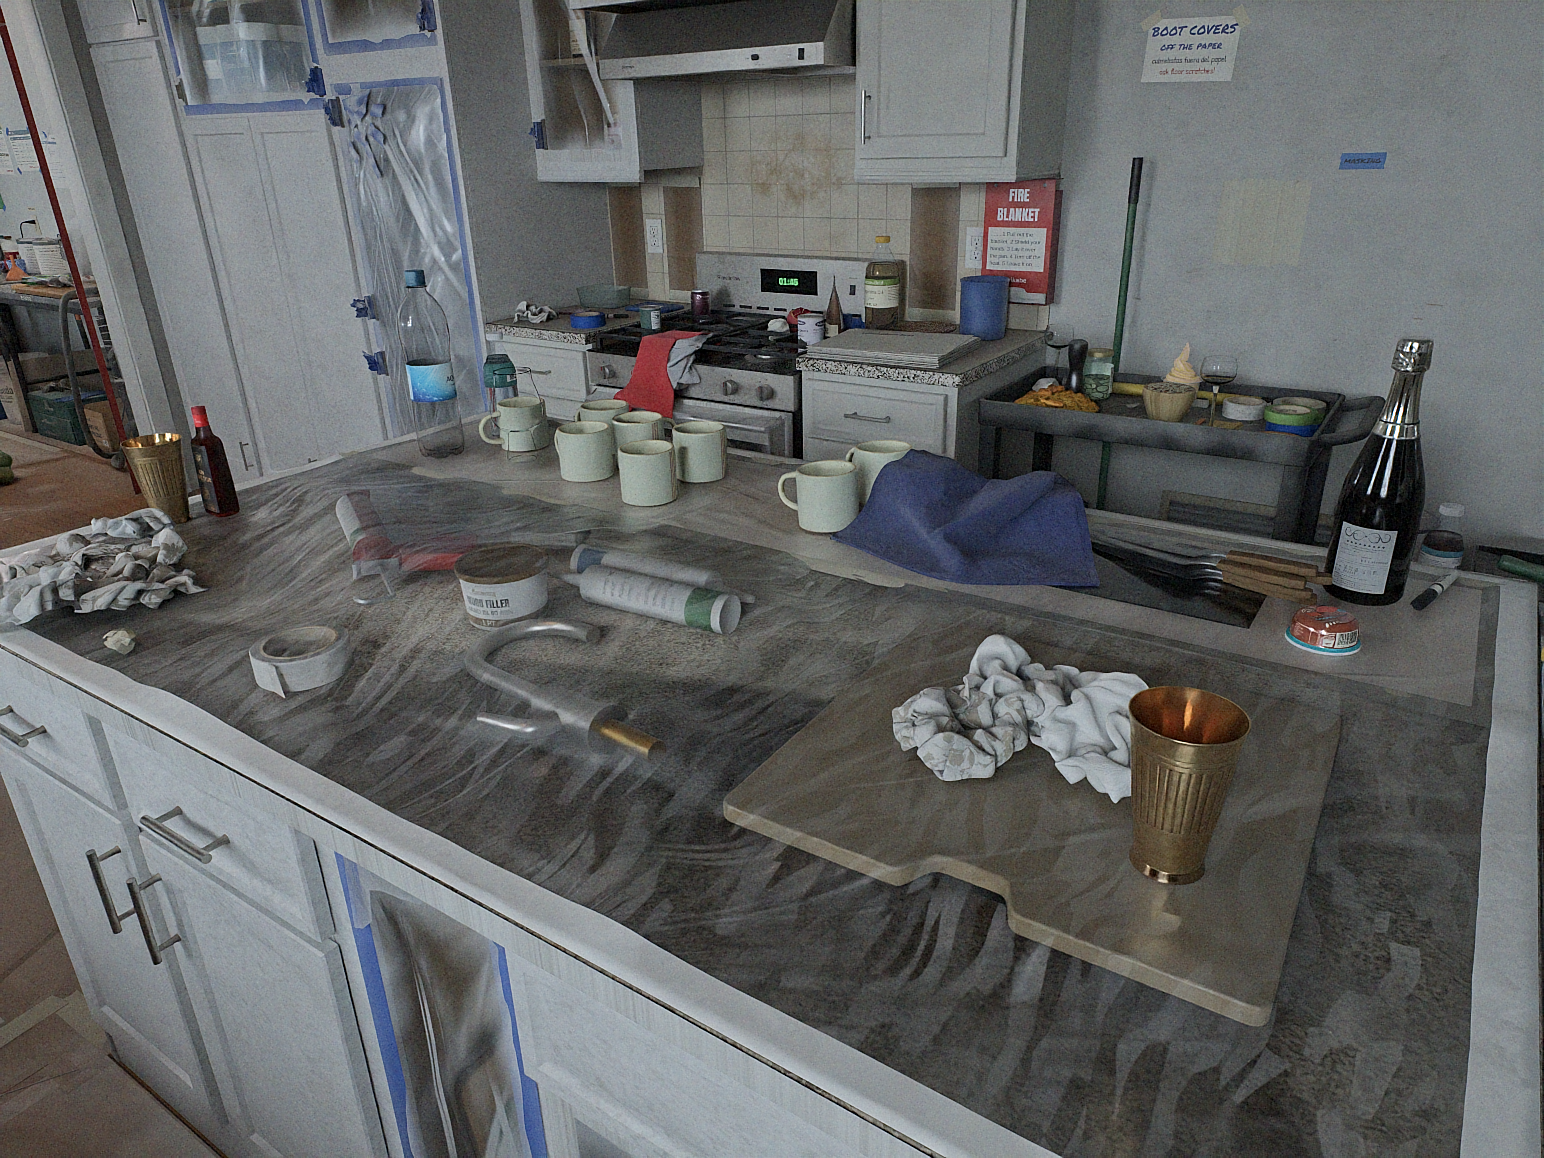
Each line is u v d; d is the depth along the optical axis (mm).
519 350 3339
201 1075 1473
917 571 1378
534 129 3356
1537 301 2337
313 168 3577
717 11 2786
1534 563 2260
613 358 3106
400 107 3173
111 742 1217
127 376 4543
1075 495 1418
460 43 3102
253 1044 1303
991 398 2602
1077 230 2842
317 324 3876
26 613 1247
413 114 3158
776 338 2995
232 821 1094
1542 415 2401
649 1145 827
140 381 4504
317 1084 1223
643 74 2898
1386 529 1203
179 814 1164
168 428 4634
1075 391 2678
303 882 1042
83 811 1366
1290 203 2536
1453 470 2536
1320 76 2420
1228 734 767
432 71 3120
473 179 3234
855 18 2665
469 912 816
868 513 1519
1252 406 2487
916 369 2561
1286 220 2553
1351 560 1236
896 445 1657
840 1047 671
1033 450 2949
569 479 1786
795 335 3055
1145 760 748
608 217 3748
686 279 3641
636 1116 833
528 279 3497
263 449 4399
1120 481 3012
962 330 2888
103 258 4305
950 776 895
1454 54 2274
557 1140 960
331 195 3569
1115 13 2614
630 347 3165
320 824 916
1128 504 3022
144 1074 1747
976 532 1407
